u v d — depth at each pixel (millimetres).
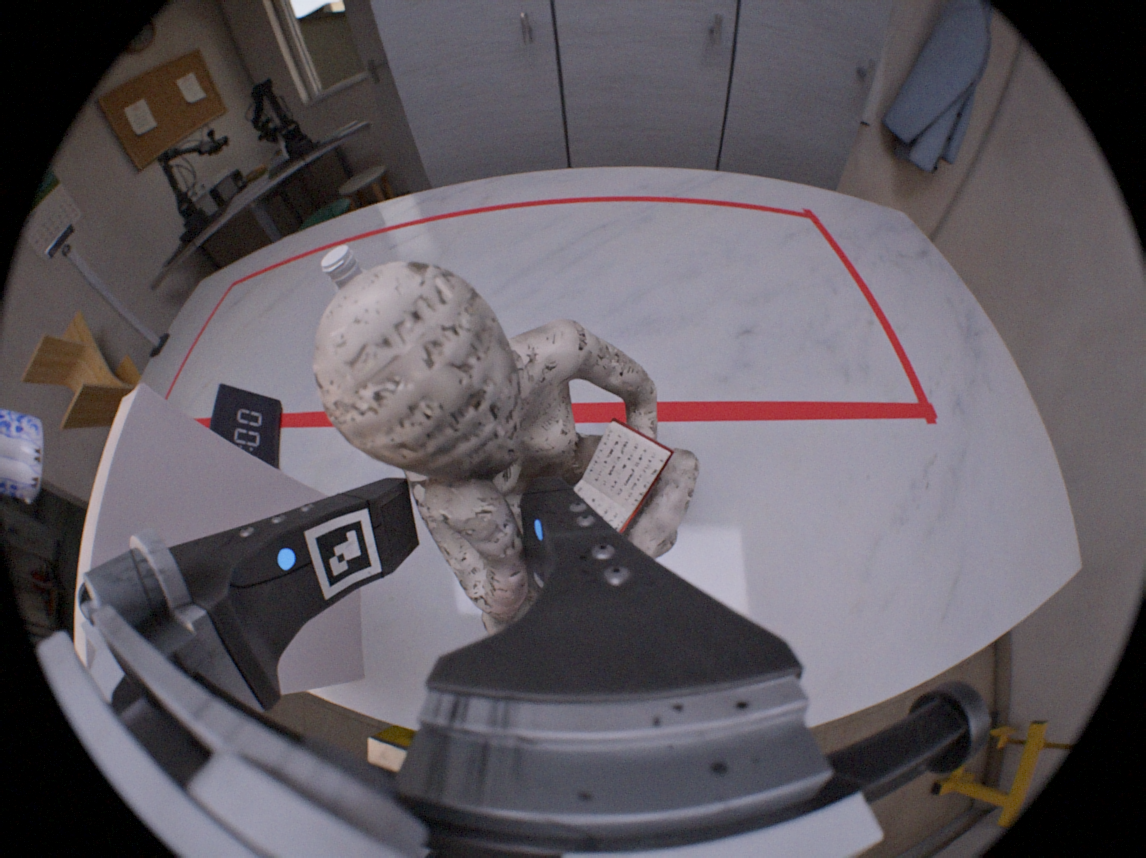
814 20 234
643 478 152
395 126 1468
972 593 154
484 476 78
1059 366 411
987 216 583
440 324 50
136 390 69
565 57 373
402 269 52
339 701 166
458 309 53
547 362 109
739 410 255
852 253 354
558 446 132
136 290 730
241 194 972
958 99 324
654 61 372
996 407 229
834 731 585
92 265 429
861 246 363
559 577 51
